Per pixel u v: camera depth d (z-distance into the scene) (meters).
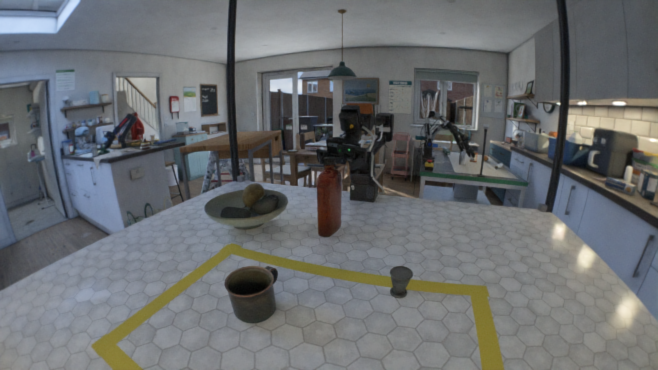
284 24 3.023
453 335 0.344
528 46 2.682
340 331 0.370
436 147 3.808
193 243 0.622
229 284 0.387
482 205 0.903
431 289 0.464
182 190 3.741
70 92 2.169
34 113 2.362
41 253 1.494
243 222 0.631
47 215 2.348
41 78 1.684
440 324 0.371
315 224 0.767
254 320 0.370
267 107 5.526
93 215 2.069
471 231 0.699
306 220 0.794
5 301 0.220
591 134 1.506
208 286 0.459
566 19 0.587
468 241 0.642
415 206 0.908
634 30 0.596
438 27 2.925
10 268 1.103
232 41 1.035
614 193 0.749
